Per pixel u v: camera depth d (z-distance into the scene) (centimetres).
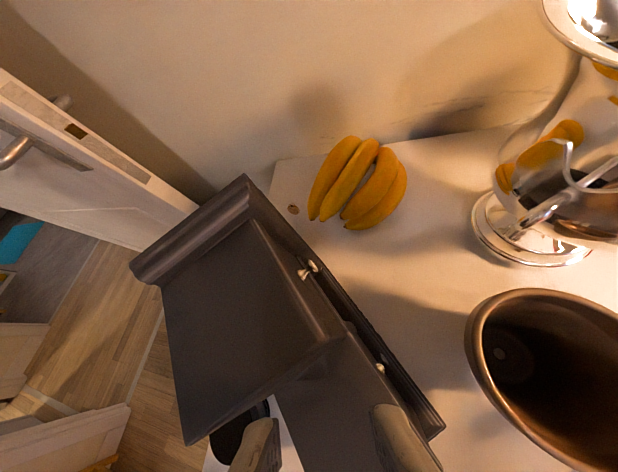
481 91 31.7
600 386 15.8
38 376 144.7
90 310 158.2
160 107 41.9
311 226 37.7
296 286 11.9
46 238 237.9
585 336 16.5
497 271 25.7
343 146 32.1
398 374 22.9
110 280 166.7
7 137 32.8
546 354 19.8
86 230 85.1
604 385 15.6
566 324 17.2
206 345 11.6
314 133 42.9
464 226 29.3
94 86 39.5
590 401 15.9
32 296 192.8
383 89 33.3
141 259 13.7
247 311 11.7
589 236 15.2
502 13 24.0
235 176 60.3
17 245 253.0
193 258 14.7
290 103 37.5
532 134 16.7
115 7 28.1
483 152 33.4
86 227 80.4
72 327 156.1
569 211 15.1
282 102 37.5
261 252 13.2
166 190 44.5
